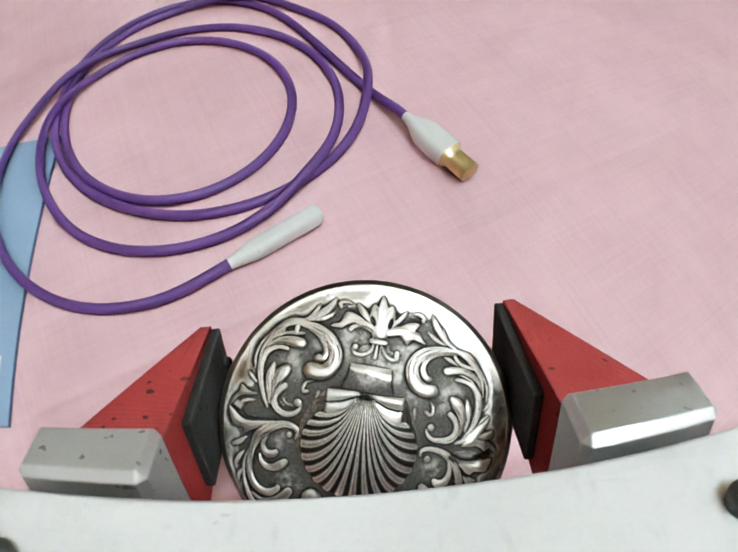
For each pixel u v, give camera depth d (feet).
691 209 0.854
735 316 0.751
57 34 1.049
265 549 0.184
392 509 0.198
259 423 0.343
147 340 0.702
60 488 0.233
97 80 0.961
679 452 0.201
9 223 0.775
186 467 0.298
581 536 0.175
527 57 1.027
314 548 0.184
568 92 0.981
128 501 0.204
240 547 0.185
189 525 0.194
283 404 0.345
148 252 0.752
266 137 0.887
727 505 0.169
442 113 0.930
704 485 0.183
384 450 0.326
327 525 0.193
